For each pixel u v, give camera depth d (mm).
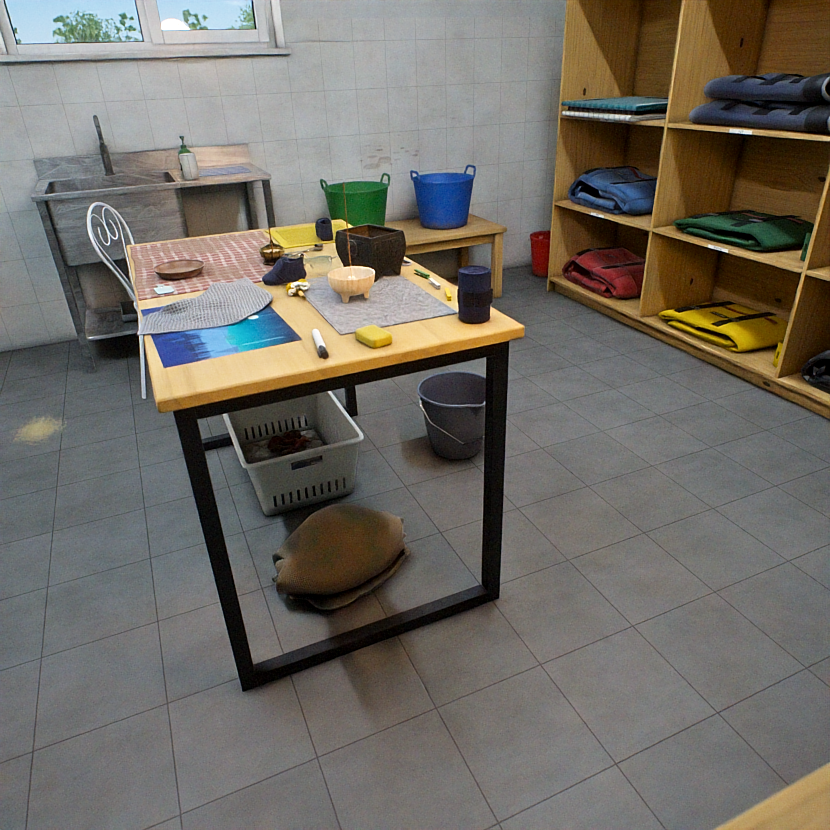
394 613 1847
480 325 1472
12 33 3279
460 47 4024
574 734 1499
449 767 1438
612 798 1367
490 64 4147
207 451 2667
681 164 3251
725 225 3052
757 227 2935
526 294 4319
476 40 4046
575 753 1458
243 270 1936
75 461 2631
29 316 3693
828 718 1514
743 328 3177
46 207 3024
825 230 2573
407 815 1349
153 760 1475
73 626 1842
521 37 4153
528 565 2004
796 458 2482
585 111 3595
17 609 1908
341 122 3929
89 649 1767
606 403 2925
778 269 3325
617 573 1961
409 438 2707
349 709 1576
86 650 1764
